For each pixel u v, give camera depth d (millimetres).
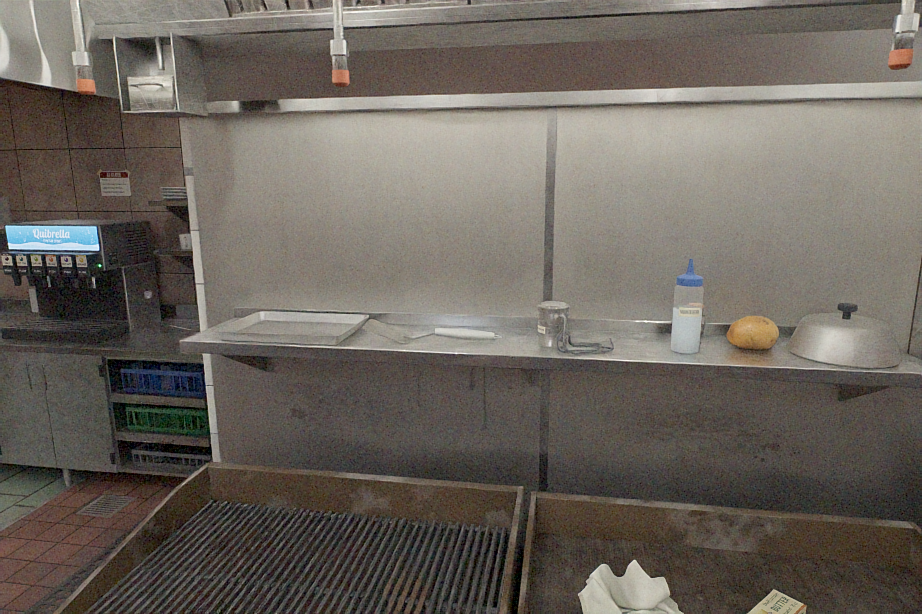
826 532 1453
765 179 1453
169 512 1558
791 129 1421
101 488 3692
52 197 4113
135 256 3765
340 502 1666
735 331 1391
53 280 3763
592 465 1674
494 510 1591
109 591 1343
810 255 1470
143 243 3832
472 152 1557
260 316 1709
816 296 1486
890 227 1428
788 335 1503
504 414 1688
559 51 1409
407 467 1772
